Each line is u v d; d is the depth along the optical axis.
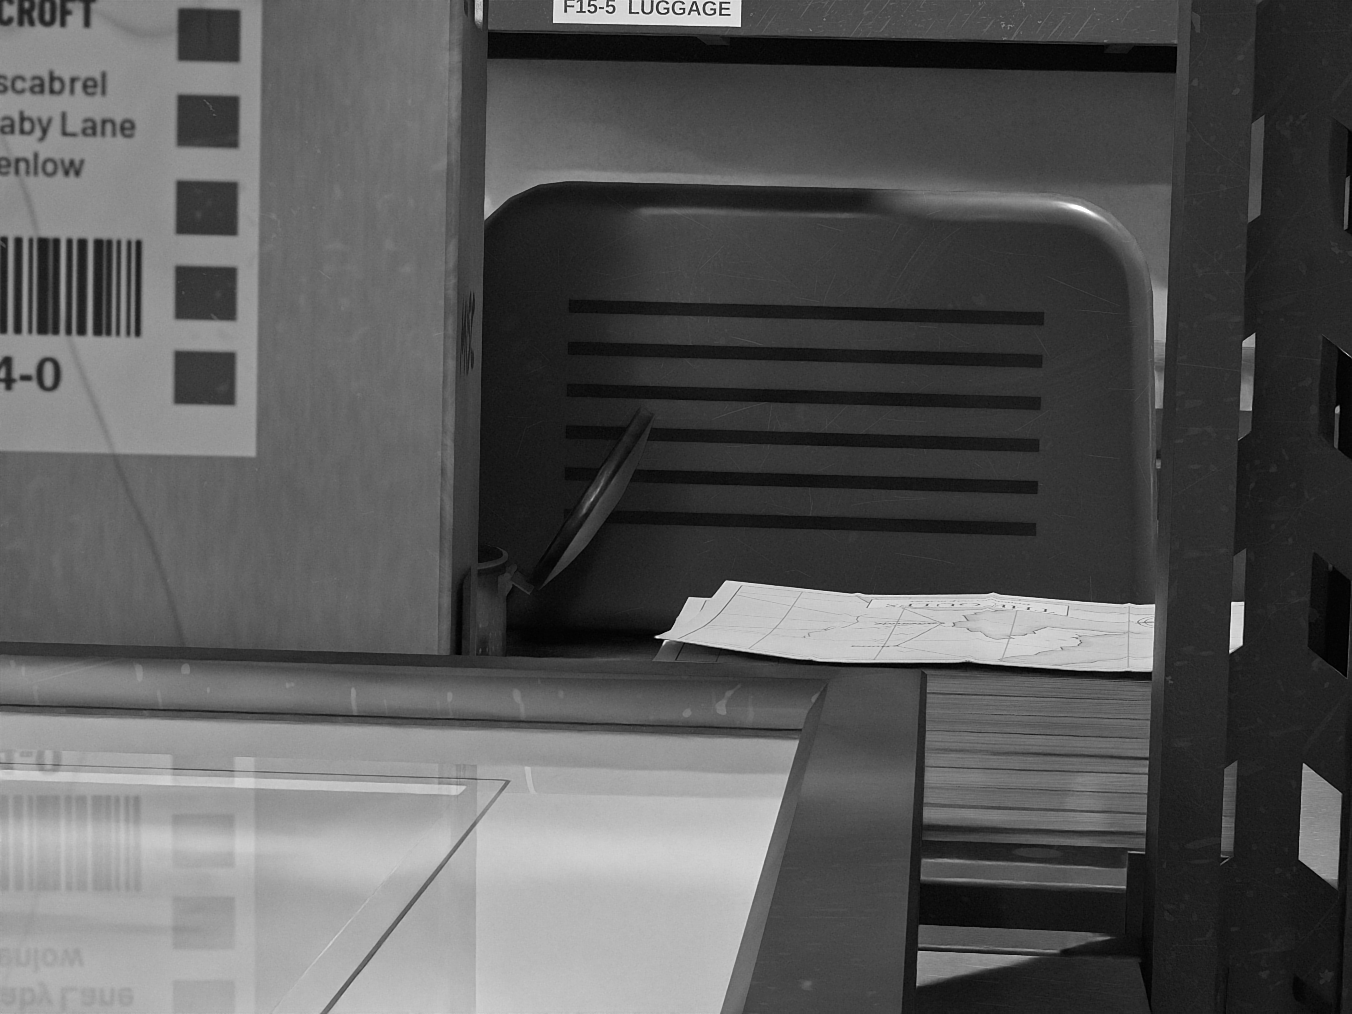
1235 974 0.730
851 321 1.176
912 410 1.178
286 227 0.830
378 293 0.831
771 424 1.181
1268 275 0.715
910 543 1.183
